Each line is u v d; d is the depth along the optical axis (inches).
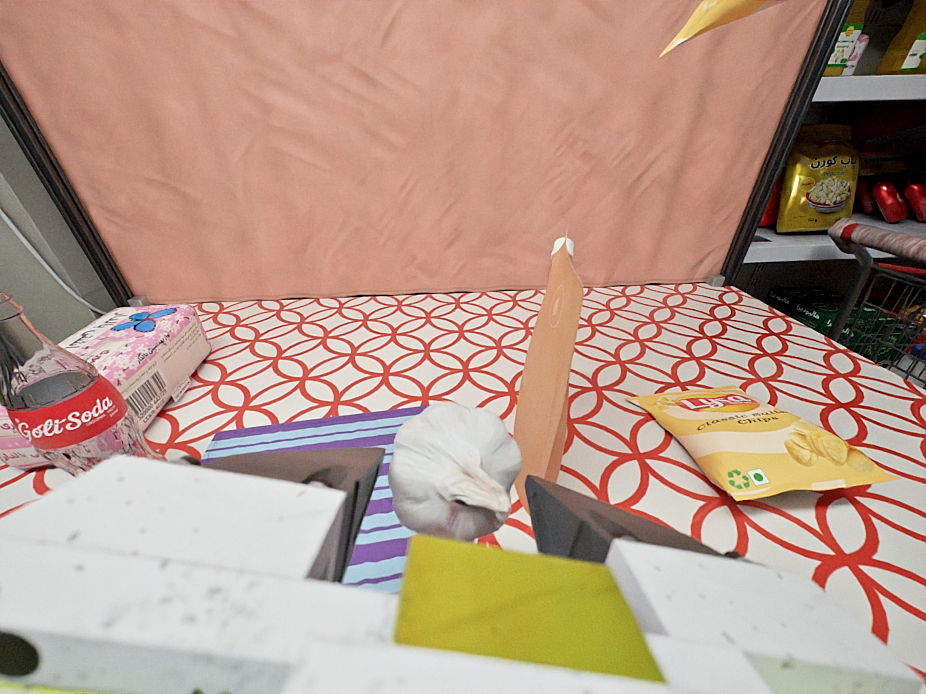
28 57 17.25
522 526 10.56
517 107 19.78
